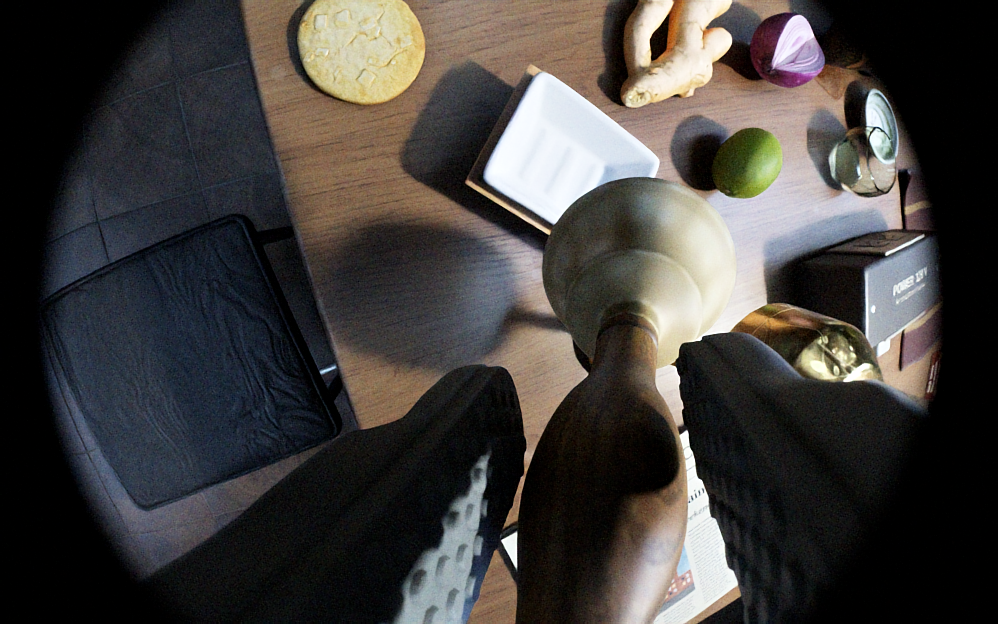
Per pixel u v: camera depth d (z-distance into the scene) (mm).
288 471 1184
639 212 147
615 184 159
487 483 51
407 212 290
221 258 488
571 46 304
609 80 316
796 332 173
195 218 1019
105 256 963
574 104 263
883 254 344
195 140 990
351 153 273
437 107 284
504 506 55
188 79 958
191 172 999
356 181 277
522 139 279
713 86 344
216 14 947
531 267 321
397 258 292
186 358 495
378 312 294
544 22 295
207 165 1008
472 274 309
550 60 301
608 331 104
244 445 526
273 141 259
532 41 295
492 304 317
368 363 298
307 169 267
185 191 1002
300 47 246
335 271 282
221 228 486
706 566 423
